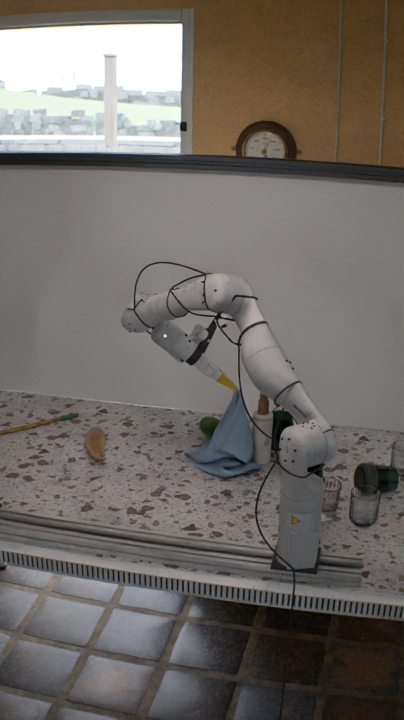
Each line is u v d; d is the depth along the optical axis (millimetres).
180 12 2640
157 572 1817
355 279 2359
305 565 1768
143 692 2423
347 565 1809
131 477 2218
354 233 2310
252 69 2661
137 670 2519
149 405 2655
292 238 2356
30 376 2713
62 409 2620
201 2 2611
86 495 2122
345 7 2508
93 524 1938
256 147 2729
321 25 2550
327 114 2660
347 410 2514
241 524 2005
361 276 2352
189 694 2419
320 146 2706
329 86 2623
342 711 2342
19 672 2482
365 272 2345
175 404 2634
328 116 2662
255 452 2290
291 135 2704
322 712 2343
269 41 2611
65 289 2570
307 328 2446
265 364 1759
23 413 2586
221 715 2333
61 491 2138
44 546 1895
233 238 2394
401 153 2649
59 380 2694
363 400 2490
